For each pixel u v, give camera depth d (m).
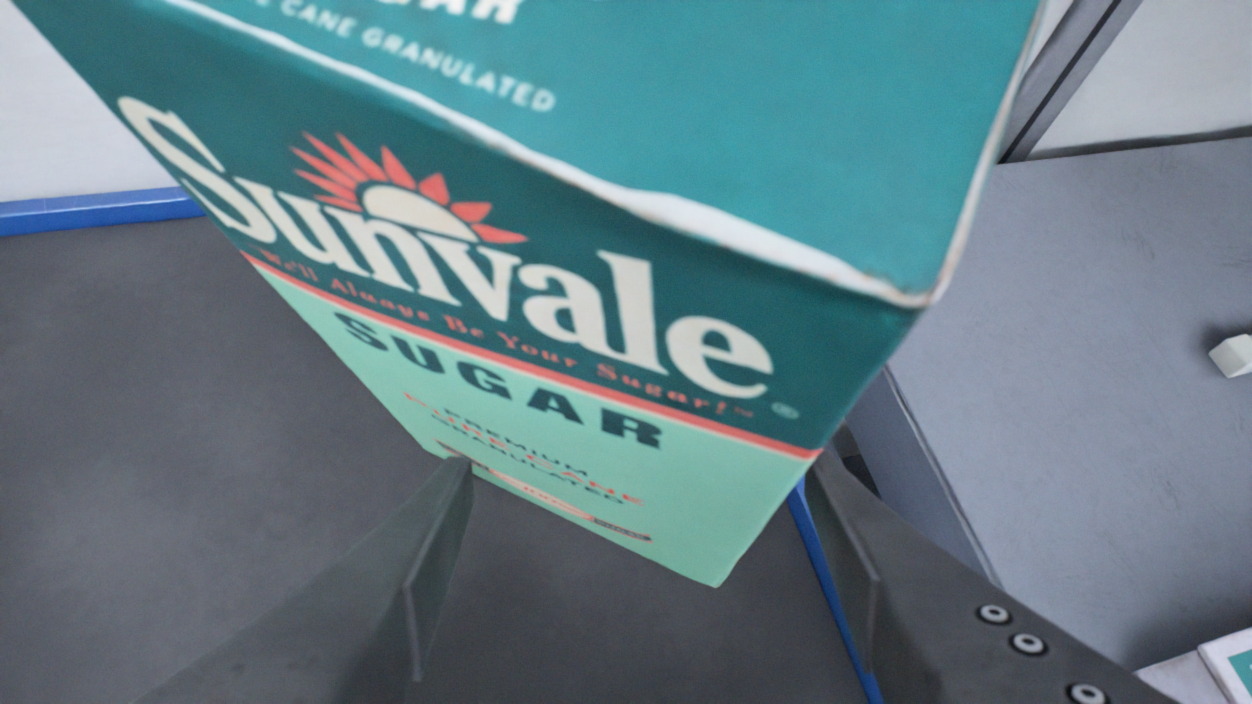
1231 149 0.529
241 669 0.095
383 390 0.168
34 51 0.290
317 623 0.104
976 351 0.404
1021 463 0.373
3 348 0.304
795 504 0.318
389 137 0.069
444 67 0.063
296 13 0.064
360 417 0.312
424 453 0.308
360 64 0.063
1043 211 0.468
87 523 0.276
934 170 0.058
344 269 0.105
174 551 0.275
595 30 0.063
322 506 0.291
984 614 0.102
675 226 0.060
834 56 0.062
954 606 0.105
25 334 0.309
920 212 0.057
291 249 0.108
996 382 0.396
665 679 0.278
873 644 0.116
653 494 0.140
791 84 0.061
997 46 0.062
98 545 0.273
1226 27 0.470
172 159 0.100
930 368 0.394
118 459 0.289
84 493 0.281
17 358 0.303
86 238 0.335
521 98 0.062
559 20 0.063
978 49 0.062
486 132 0.061
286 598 0.110
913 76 0.061
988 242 0.447
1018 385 0.397
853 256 0.057
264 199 0.096
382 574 0.115
